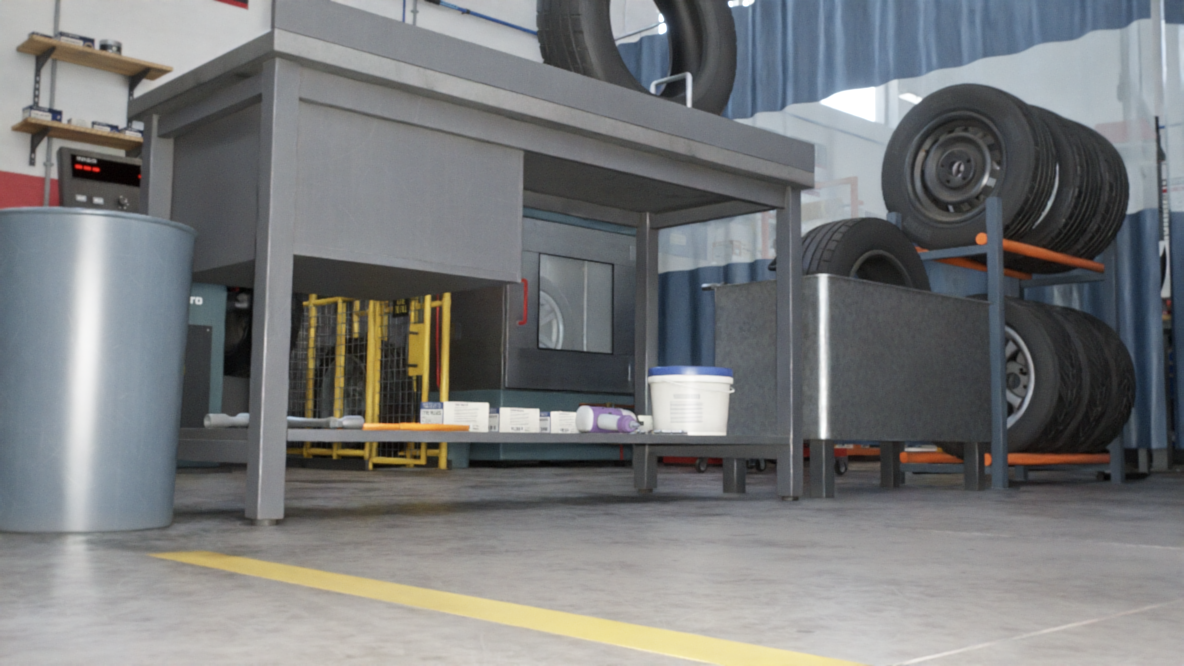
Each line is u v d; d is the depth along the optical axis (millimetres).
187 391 4732
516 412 2965
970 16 5525
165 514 2002
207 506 2598
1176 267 4867
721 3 3347
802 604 1150
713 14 3330
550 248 6229
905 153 4446
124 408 1918
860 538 1931
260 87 2181
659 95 3373
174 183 2528
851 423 3322
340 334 5529
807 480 4666
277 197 2109
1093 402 4291
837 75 6026
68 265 1887
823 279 3291
